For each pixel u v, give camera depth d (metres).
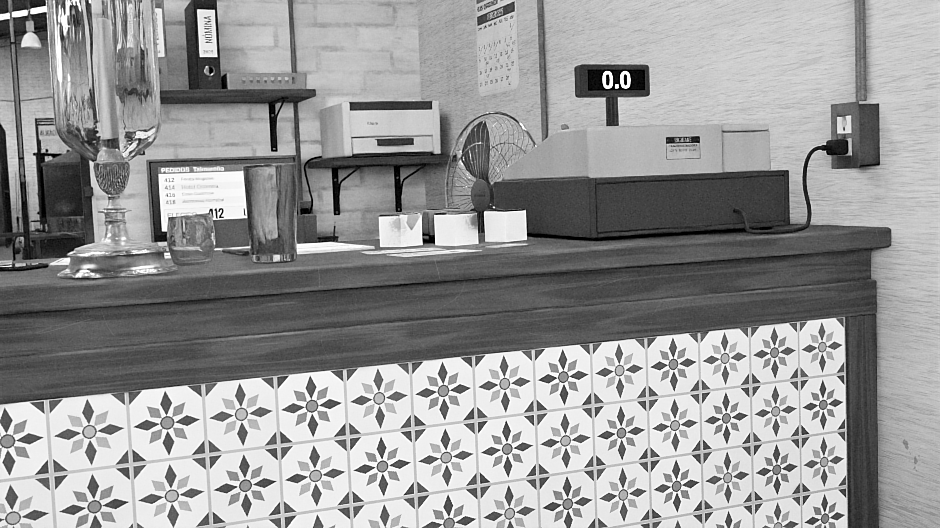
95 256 1.421
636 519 1.726
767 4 2.127
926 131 1.766
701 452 1.765
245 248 1.983
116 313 1.415
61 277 1.434
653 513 1.737
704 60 2.340
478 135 2.741
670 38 2.459
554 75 3.023
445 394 1.593
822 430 1.855
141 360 1.417
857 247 1.825
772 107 2.133
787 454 1.830
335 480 1.537
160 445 1.445
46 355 1.373
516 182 2.034
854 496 1.874
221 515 1.480
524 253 1.597
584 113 2.871
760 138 1.919
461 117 3.712
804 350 1.831
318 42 3.934
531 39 3.148
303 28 3.913
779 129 2.117
